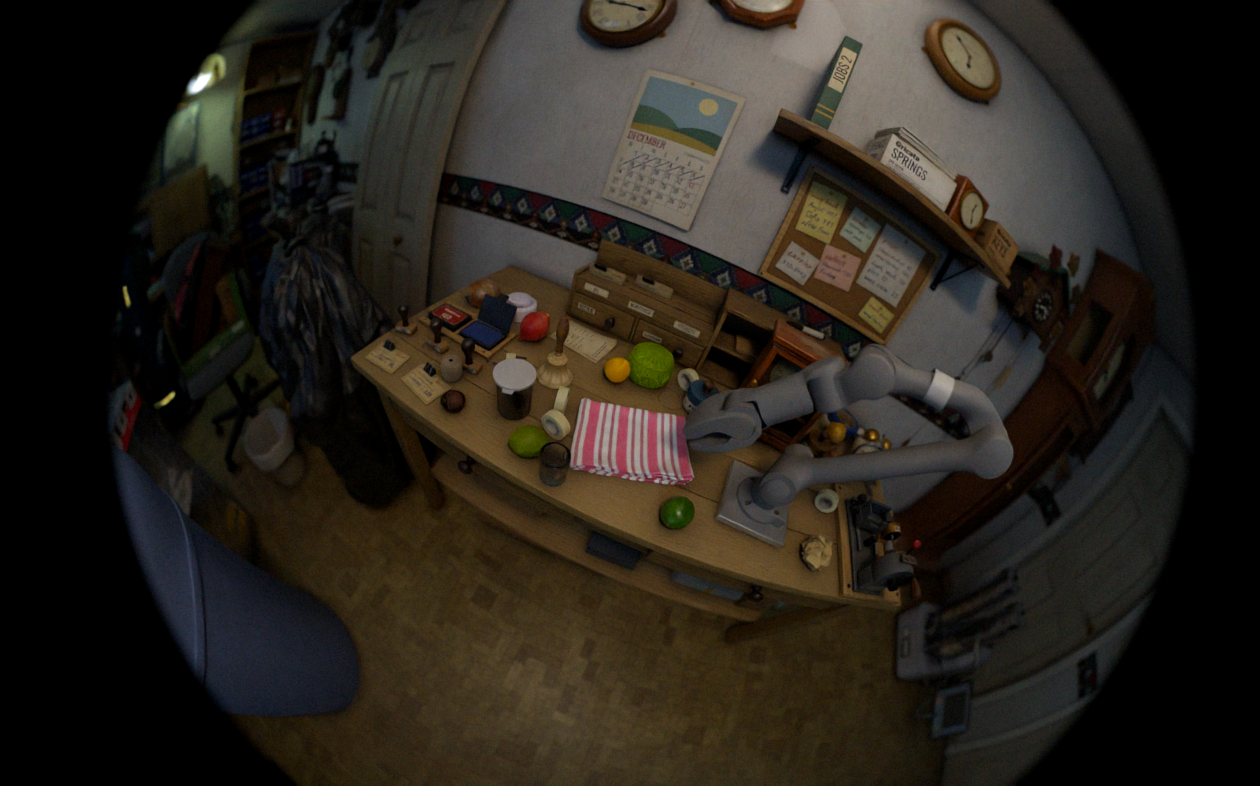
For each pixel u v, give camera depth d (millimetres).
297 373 481
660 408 721
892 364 344
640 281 865
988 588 661
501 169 824
